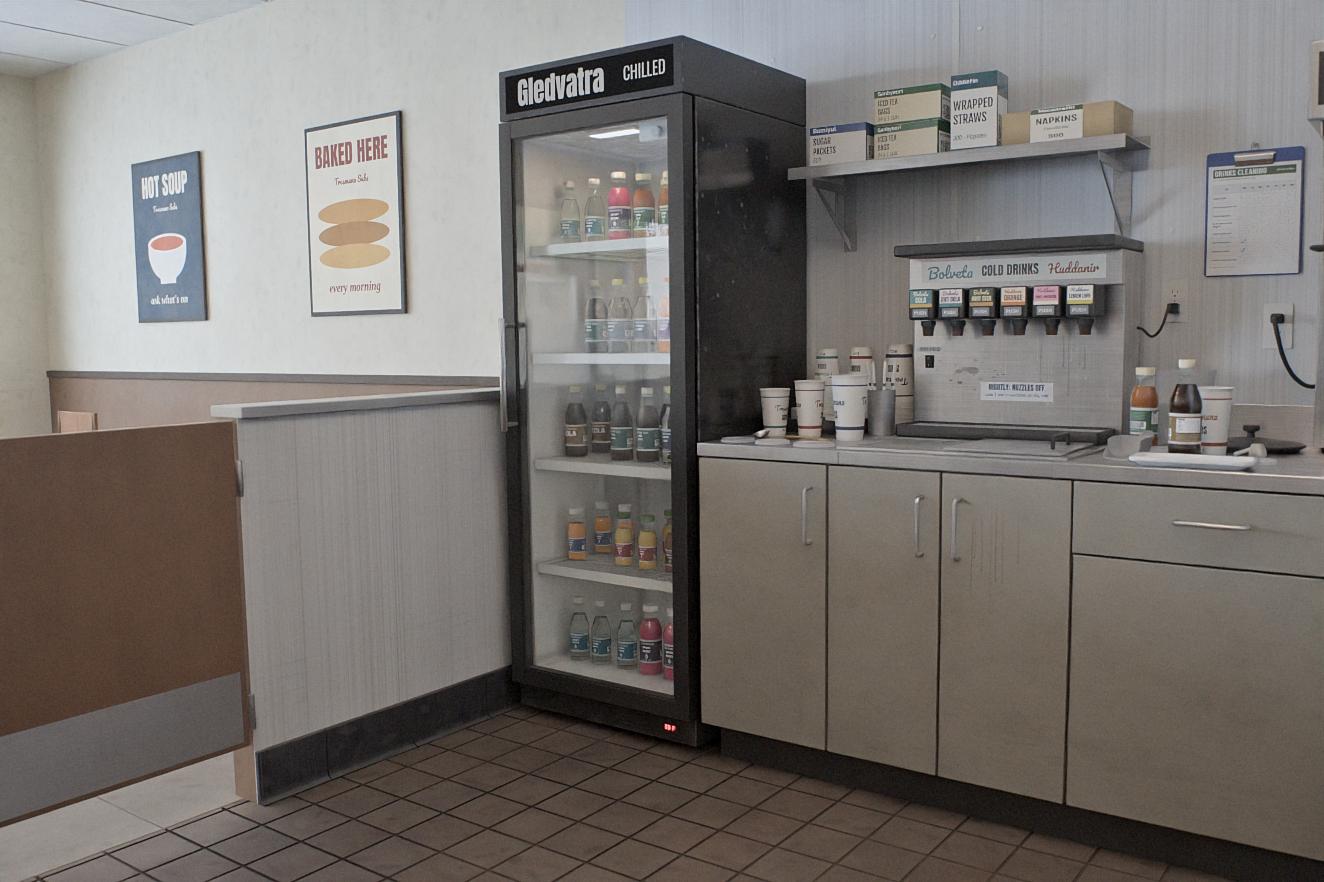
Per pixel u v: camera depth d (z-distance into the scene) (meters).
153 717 2.647
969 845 2.611
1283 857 2.354
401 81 4.654
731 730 3.175
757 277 3.338
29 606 2.404
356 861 2.568
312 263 5.066
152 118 5.784
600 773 3.082
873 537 2.786
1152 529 2.394
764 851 2.599
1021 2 3.143
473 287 4.506
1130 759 2.461
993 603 2.618
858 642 2.835
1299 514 2.224
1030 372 3.021
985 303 2.945
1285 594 2.251
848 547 2.830
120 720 2.580
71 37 5.647
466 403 3.428
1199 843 2.454
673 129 3.016
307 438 2.968
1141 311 3.027
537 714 3.581
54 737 2.457
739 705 3.066
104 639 2.543
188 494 2.697
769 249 3.386
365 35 4.763
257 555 2.860
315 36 4.957
